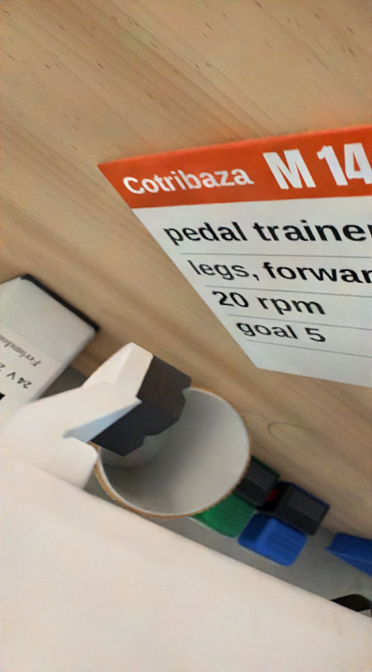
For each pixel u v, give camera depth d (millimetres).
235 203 175
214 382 344
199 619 59
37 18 144
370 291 183
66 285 314
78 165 201
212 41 127
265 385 309
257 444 425
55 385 484
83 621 51
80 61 152
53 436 75
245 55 127
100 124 174
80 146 190
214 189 174
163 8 124
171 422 97
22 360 315
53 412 79
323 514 490
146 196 194
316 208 160
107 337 362
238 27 120
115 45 141
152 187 188
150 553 61
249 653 59
